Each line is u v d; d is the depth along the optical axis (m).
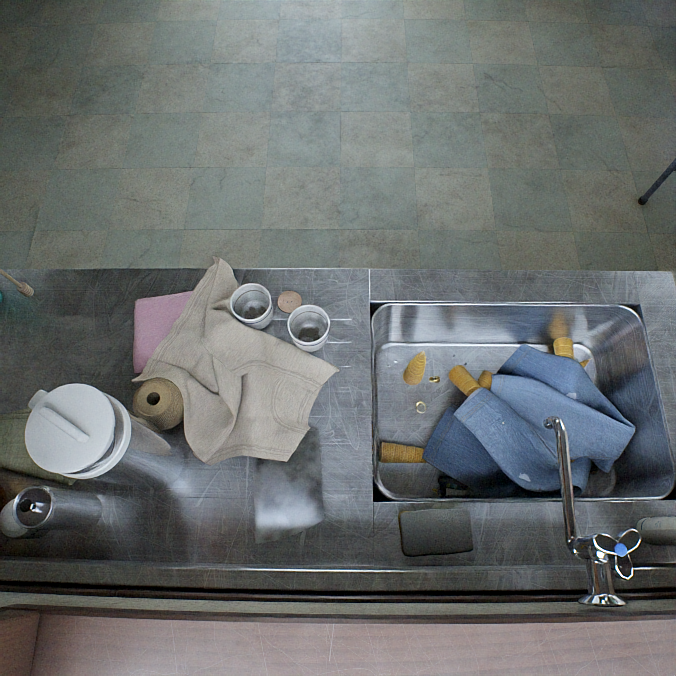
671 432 0.828
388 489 0.963
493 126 2.101
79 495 0.729
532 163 2.029
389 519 0.783
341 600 0.648
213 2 2.411
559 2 2.399
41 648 0.460
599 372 1.036
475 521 0.781
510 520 0.781
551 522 0.779
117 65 2.258
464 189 1.982
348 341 0.892
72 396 0.559
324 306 0.919
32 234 1.924
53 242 1.909
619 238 1.896
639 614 0.476
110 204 1.971
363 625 0.467
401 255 1.873
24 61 2.281
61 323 0.911
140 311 0.912
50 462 0.532
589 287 0.929
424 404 1.020
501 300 0.920
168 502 0.795
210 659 0.457
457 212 1.942
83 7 2.416
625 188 1.982
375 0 2.404
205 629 0.466
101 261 1.876
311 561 0.762
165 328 0.893
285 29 2.331
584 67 2.232
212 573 0.675
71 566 0.678
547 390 0.959
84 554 0.766
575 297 0.922
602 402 0.991
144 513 0.789
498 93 2.171
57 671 0.453
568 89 2.181
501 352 1.063
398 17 2.357
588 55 2.261
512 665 0.453
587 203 1.955
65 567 0.677
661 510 0.783
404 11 2.373
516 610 0.581
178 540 0.774
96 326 0.908
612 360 0.991
